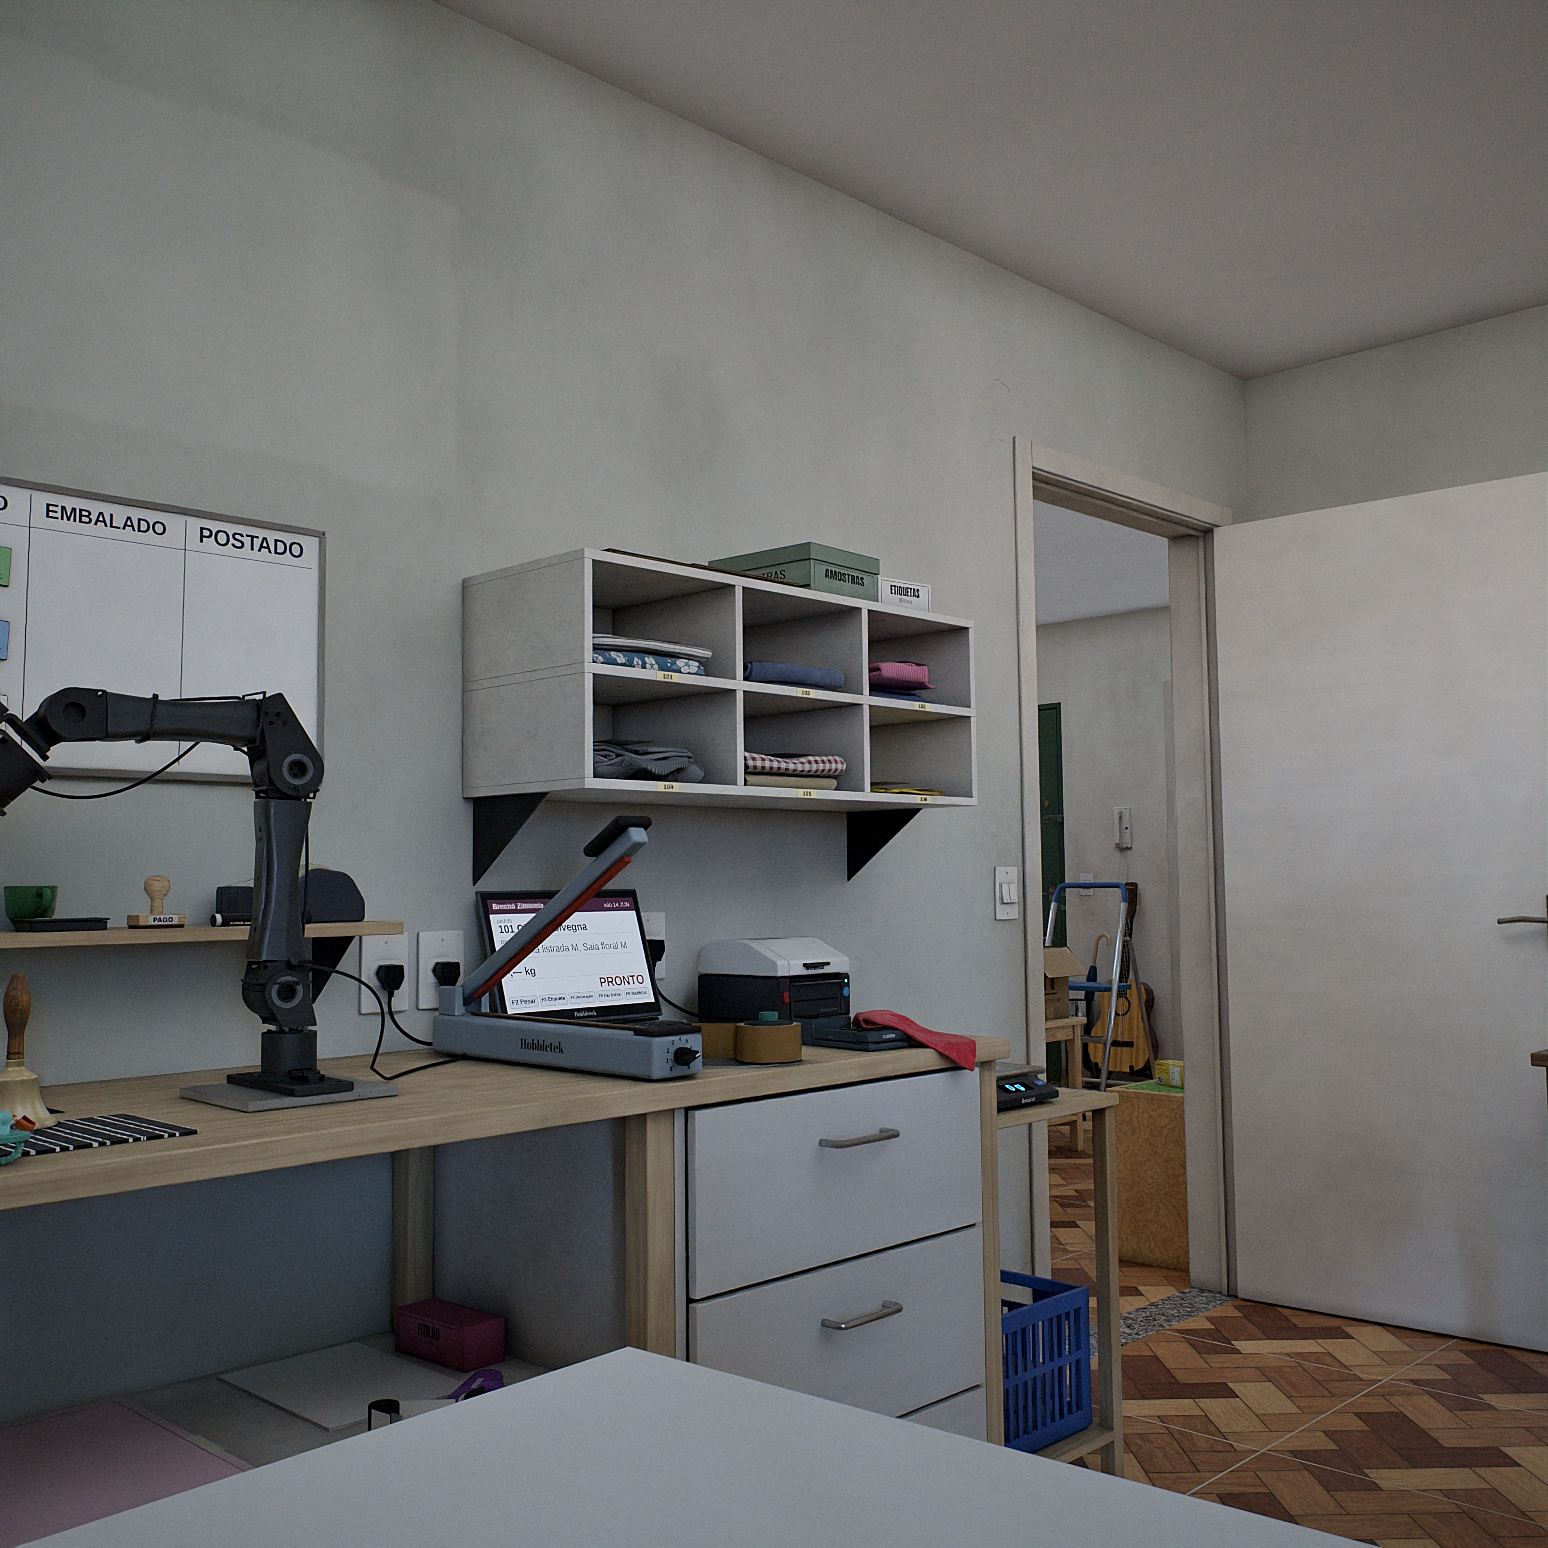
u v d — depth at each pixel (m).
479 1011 2.290
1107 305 3.878
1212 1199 4.229
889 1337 2.196
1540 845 3.679
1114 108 2.887
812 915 3.032
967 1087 2.359
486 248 2.560
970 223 3.385
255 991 1.806
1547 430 3.889
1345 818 3.990
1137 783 8.255
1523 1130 3.674
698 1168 1.954
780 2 2.527
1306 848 4.055
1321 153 3.076
